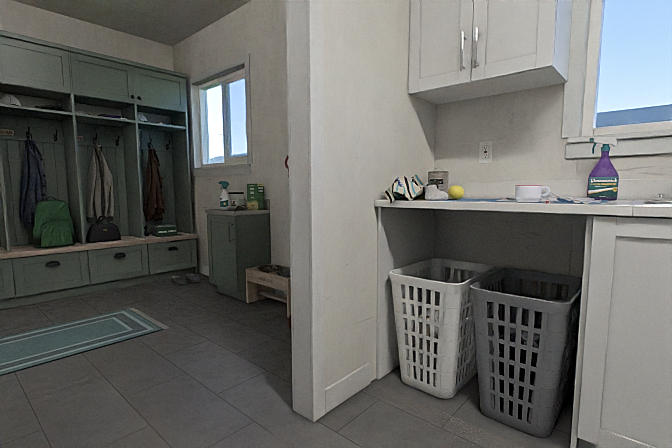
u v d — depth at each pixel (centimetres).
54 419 153.5
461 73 169.9
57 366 199.5
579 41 164.1
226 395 171.0
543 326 132.9
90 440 140.6
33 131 330.5
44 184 332.9
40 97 333.0
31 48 299.1
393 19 175.7
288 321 242.1
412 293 204.2
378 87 170.6
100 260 339.8
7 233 296.1
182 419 153.3
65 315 280.2
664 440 111.2
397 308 175.7
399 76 183.0
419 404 163.4
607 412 120.3
